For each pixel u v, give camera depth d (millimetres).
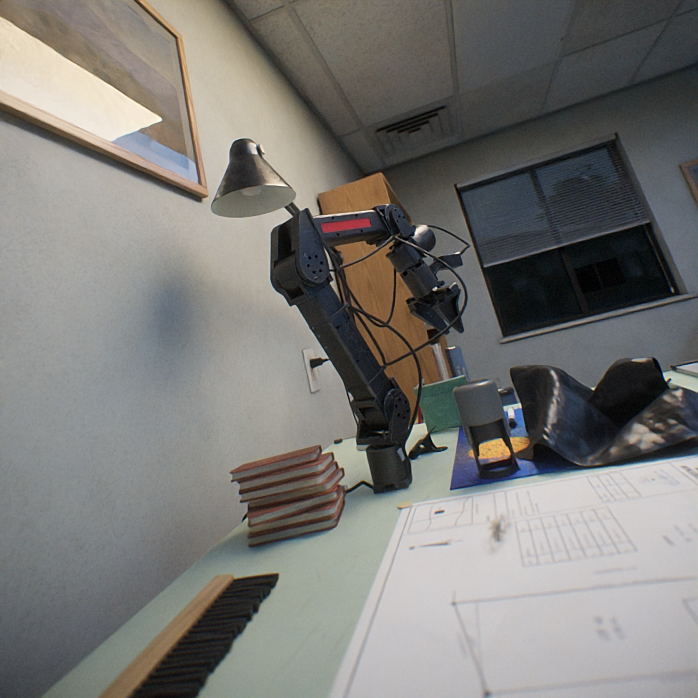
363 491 706
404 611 370
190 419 790
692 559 344
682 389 578
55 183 664
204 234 1022
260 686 326
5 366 517
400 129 3001
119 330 696
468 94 2819
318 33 1959
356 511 627
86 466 575
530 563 393
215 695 328
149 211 856
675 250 3014
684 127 3147
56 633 484
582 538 412
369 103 2631
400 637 339
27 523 489
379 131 3008
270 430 1040
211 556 596
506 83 2802
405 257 886
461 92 2751
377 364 732
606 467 560
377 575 438
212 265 1015
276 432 1064
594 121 3316
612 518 434
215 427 850
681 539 373
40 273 596
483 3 2021
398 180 3631
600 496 486
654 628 286
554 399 650
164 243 870
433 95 2723
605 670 264
